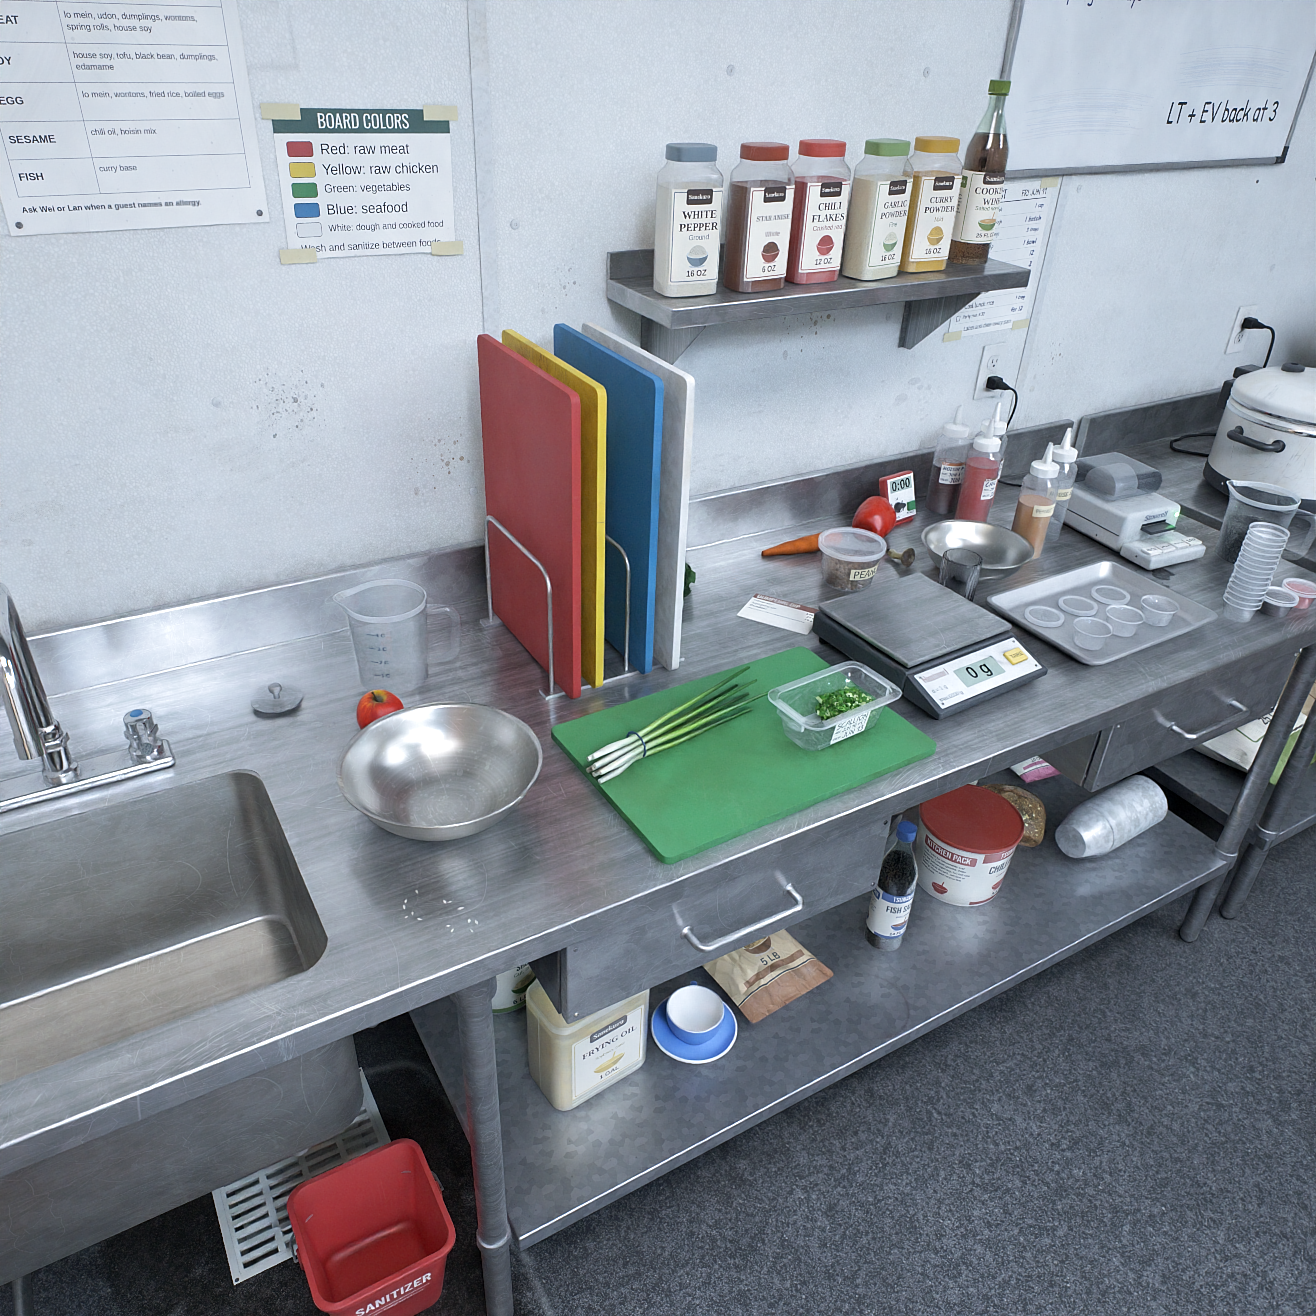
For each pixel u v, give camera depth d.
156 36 1.215
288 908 1.483
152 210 1.296
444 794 1.347
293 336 1.455
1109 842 2.180
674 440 1.420
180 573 1.536
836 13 1.634
